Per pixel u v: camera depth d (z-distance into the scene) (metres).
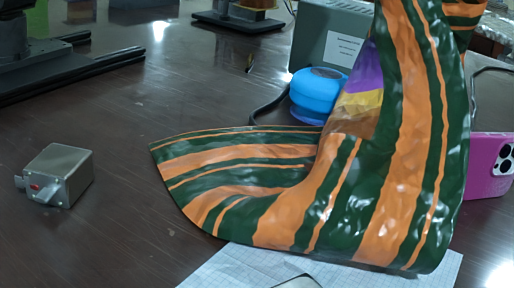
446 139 0.329
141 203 0.363
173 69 0.660
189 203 0.361
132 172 0.402
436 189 0.305
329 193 0.308
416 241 0.290
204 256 0.318
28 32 0.780
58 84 0.552
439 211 0.296
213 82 0.630
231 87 0.621
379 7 0.389
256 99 0.593
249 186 0.384
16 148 0.408
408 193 0.305
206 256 0.319
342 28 0.615
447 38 0.345
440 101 0.344
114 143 0.444
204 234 0.340
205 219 0.340
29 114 0.476
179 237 0.333
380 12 0.390
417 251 0.290
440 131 0.336
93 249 0.305
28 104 0.499
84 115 0.492
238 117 0.536
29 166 0.332
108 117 0.494
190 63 0.693
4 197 0.337
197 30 0.883
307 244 0.306
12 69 0.525
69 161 0.348
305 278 0.276
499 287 0.314
